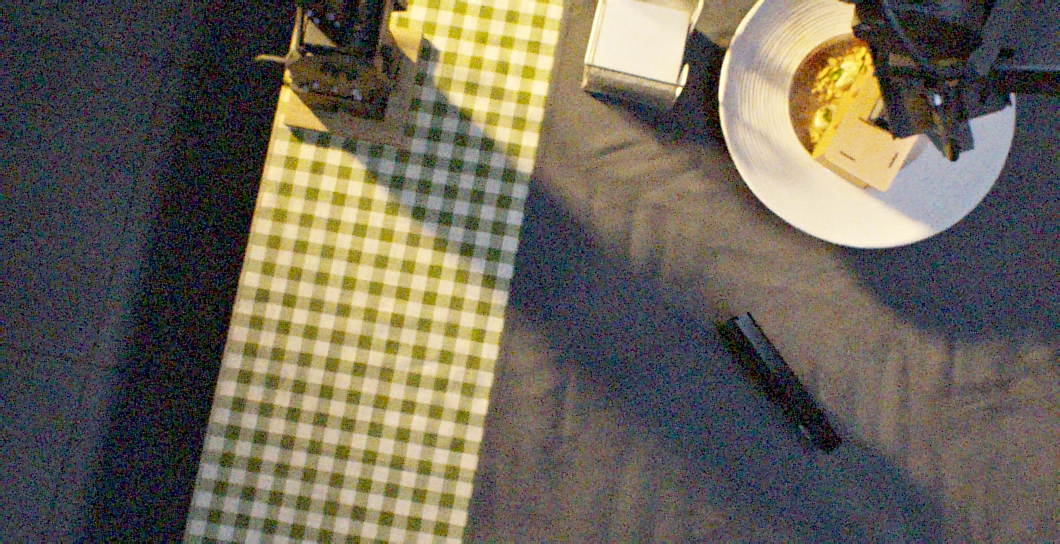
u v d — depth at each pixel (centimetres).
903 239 89.3
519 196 94.1
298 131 94.6
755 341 85.2
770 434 91.9
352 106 89.4
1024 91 59.5
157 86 171.8
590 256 93.5
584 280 93.2
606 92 94.5
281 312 92.7
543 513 90.8
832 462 91.6
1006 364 92.8
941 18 51.1
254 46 172.8
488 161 94.5
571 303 93.0
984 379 92.6
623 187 94.3
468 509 90.9
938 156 91.4
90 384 166.1
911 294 93.4
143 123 171.1
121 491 164.2
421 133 94.7
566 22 96.0
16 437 165.0
